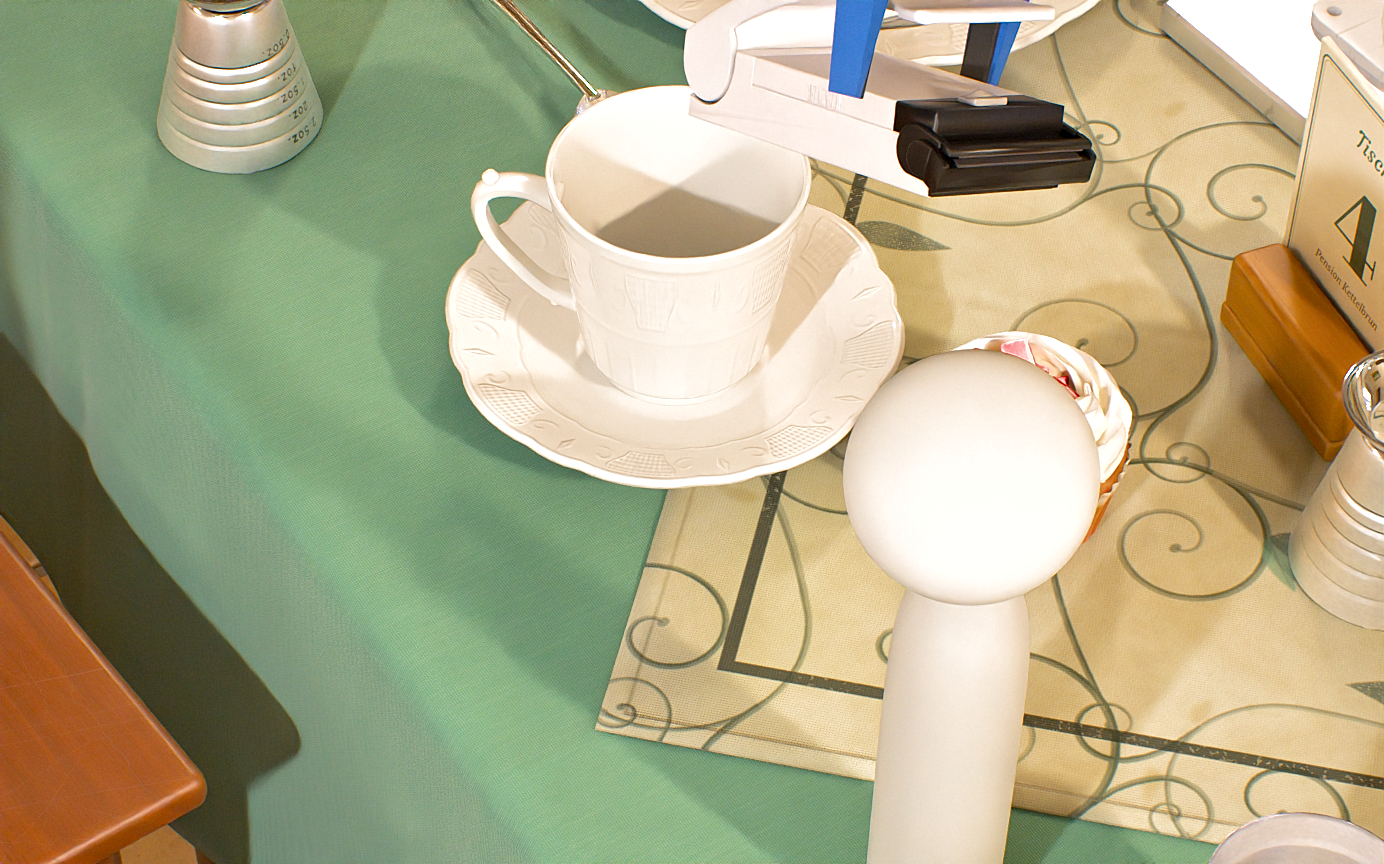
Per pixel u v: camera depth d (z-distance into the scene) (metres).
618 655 0.992
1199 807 0.958
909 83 0.804
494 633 0.999
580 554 1.021
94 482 1.169
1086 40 1.196
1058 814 0.955
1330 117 1.036
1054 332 1.091
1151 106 1.172
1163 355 1.085
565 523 1.030
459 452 1.050
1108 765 0.968
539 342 1.068
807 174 1.019
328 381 1.070
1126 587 1.015
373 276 1.104
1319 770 0.968
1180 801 0.959
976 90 0.789
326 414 1.060
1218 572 1.020
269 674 1.089
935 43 1.165
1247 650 0.999
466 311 1.063
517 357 1.059
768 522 1.031
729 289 1.007
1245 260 1.074
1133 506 1.039
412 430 1.056
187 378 1.073
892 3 0.778
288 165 1.141
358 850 1.068
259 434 1.053
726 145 1.054
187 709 1.153
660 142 1.057
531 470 1.045
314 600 1.031
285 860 1.135
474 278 1.074
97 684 1.043
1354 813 0.957
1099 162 1.150
